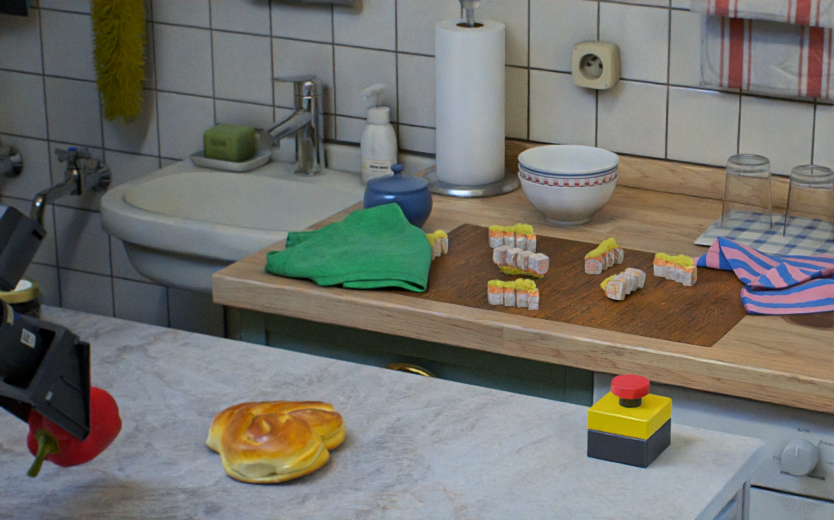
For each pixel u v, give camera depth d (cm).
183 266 278.6
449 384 217.5
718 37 269.0
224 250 272.0
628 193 281.2
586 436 204.9
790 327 229.6
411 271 237.6
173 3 305.8
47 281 332.0
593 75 280.0
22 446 197.9
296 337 245.2
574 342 224.5
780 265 242.8
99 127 318.3
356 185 294.8
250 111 306.2
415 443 201.8
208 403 210.1
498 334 228.1
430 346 237.0
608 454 198.6
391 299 234.4
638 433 196.6
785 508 223.6
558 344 225.4
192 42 306.6
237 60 304.4
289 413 196.9
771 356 220.2
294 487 190.7
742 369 217.3
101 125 318.2
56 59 317.6
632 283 237.9
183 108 310.9
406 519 184.8
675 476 196.0
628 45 278.6
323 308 236.4
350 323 235.6
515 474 195.2
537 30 283.3
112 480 190.9
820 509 221.9
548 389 233.4
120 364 220.1
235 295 240.8
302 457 190.9
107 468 193.5
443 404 212.0
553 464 197.9
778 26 265.1
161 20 307.6
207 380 216.4
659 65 277.7
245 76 304.7
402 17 291.1
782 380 215.8
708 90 276.2
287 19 298.8
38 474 191.7
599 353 223.7
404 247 243.6
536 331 226.1
